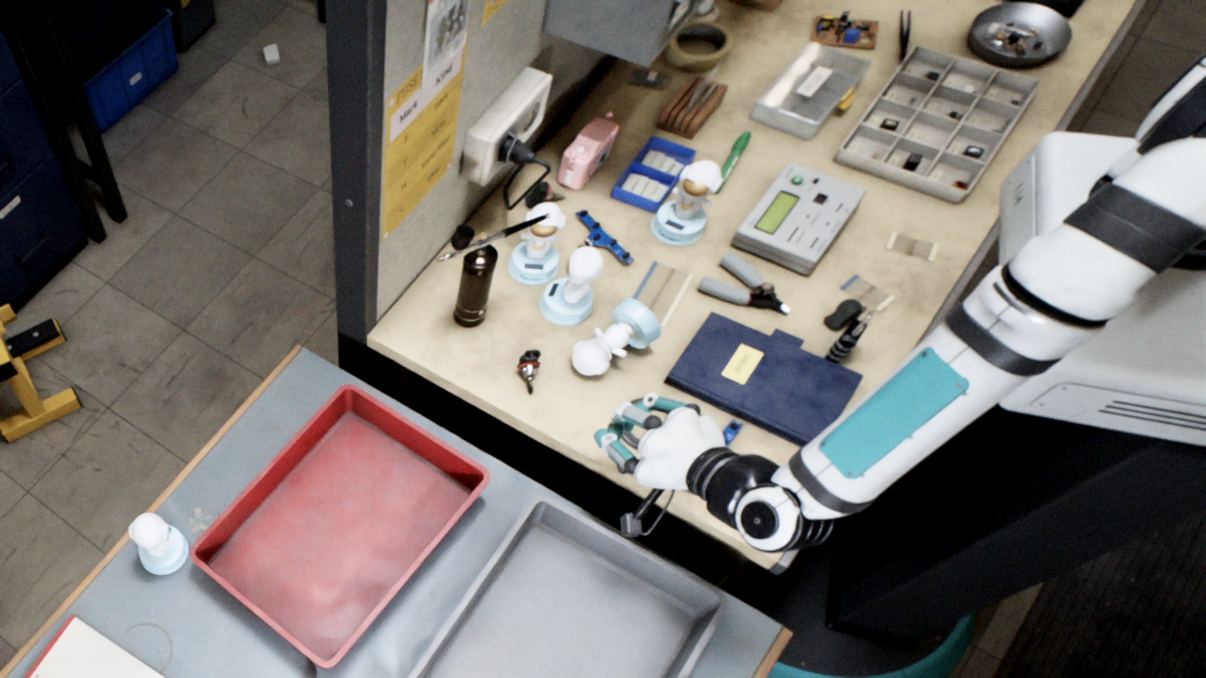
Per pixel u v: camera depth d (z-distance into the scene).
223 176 2.534
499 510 1.102
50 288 2.448
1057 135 0.841
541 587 1.045
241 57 2.766
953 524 1.165
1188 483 0.883
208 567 1.071
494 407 1.131
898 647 1.403
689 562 1.524
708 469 0.838
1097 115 2.110
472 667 1.016
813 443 0.733
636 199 1.223
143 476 2.108
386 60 0.840
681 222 1.181
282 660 1.062
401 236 1.120
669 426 0.874
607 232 1.224
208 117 2.663
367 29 0.781
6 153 2.060
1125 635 1.582
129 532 1.072
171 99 2.731
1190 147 0.493
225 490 1.185
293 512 1.149
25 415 2.198
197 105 2.697
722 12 1.383
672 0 0.959
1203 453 0.840
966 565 1.150
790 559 0.973
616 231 1.222
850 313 1.067
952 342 0.613
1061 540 1.034
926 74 1.251
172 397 2.202
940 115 1.189
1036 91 1.207
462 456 1.080
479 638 1.030
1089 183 0.810
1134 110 2.099
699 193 1.125
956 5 1.305
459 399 1.909
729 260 1.146
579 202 1.257
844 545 1.472
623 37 1.029
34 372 2.318
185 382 2.216
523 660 1.009
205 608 1.110
